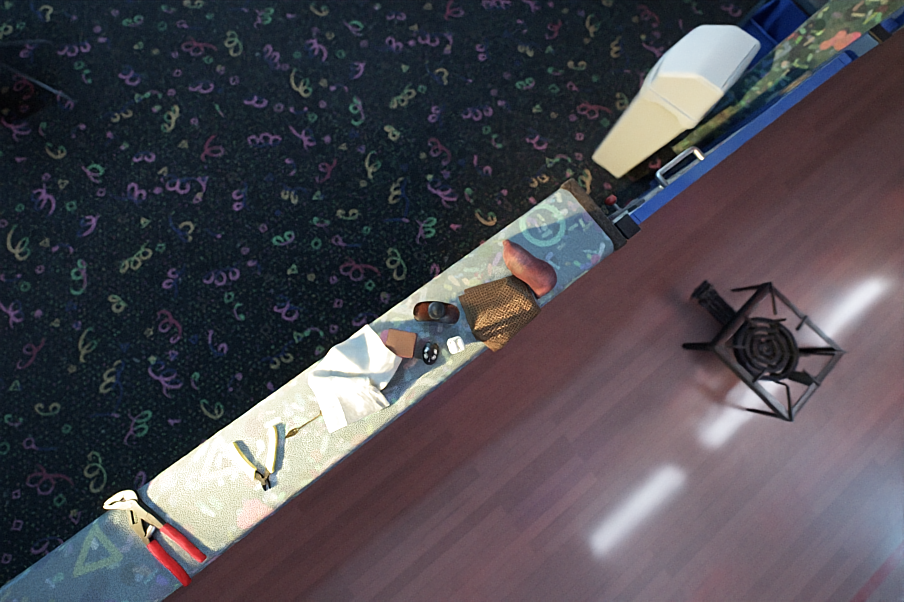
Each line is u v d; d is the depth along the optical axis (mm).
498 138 1819
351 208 1709
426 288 738
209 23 1882
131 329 1553
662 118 1351
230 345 1558
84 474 1433
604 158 1754
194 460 651
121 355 1530
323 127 1789
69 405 1482
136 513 618
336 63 1867
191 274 1613
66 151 1705
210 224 1663
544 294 719
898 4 982
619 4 2025
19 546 1374
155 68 1815
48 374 1502
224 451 655
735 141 882
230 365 1541
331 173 1741
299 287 1622
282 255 1648
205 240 1647
